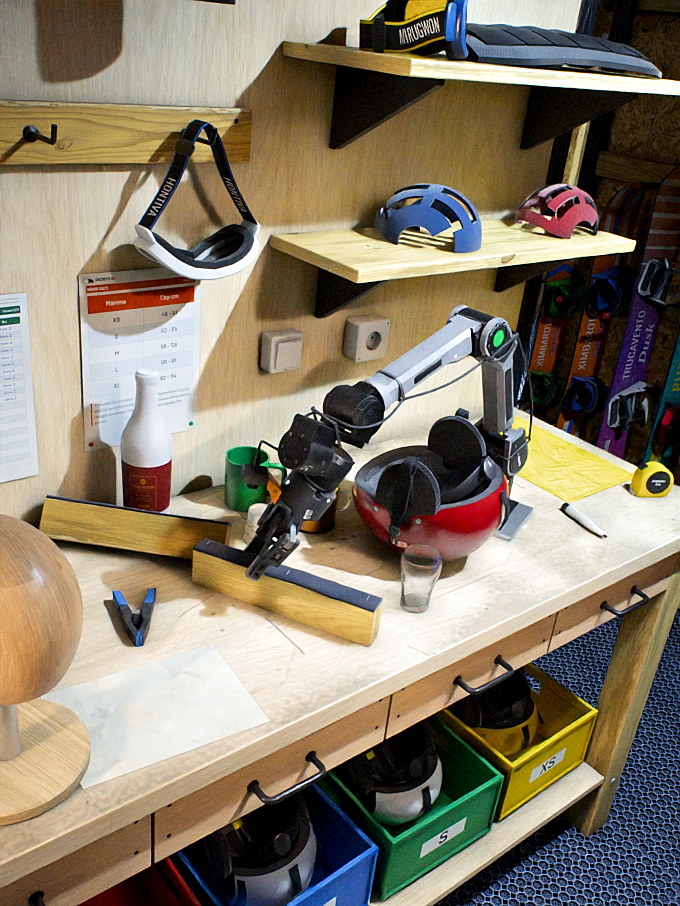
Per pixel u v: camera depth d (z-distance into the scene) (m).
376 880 1.680
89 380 1.390
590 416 3.507
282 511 1.279
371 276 1.357
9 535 0.851
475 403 2.058
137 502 1.418
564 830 2.134
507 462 1.535
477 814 1.779
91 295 1.333
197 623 1.263
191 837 1.118
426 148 1.638
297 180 1.486
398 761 1.906
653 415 3.315
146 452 1.375
